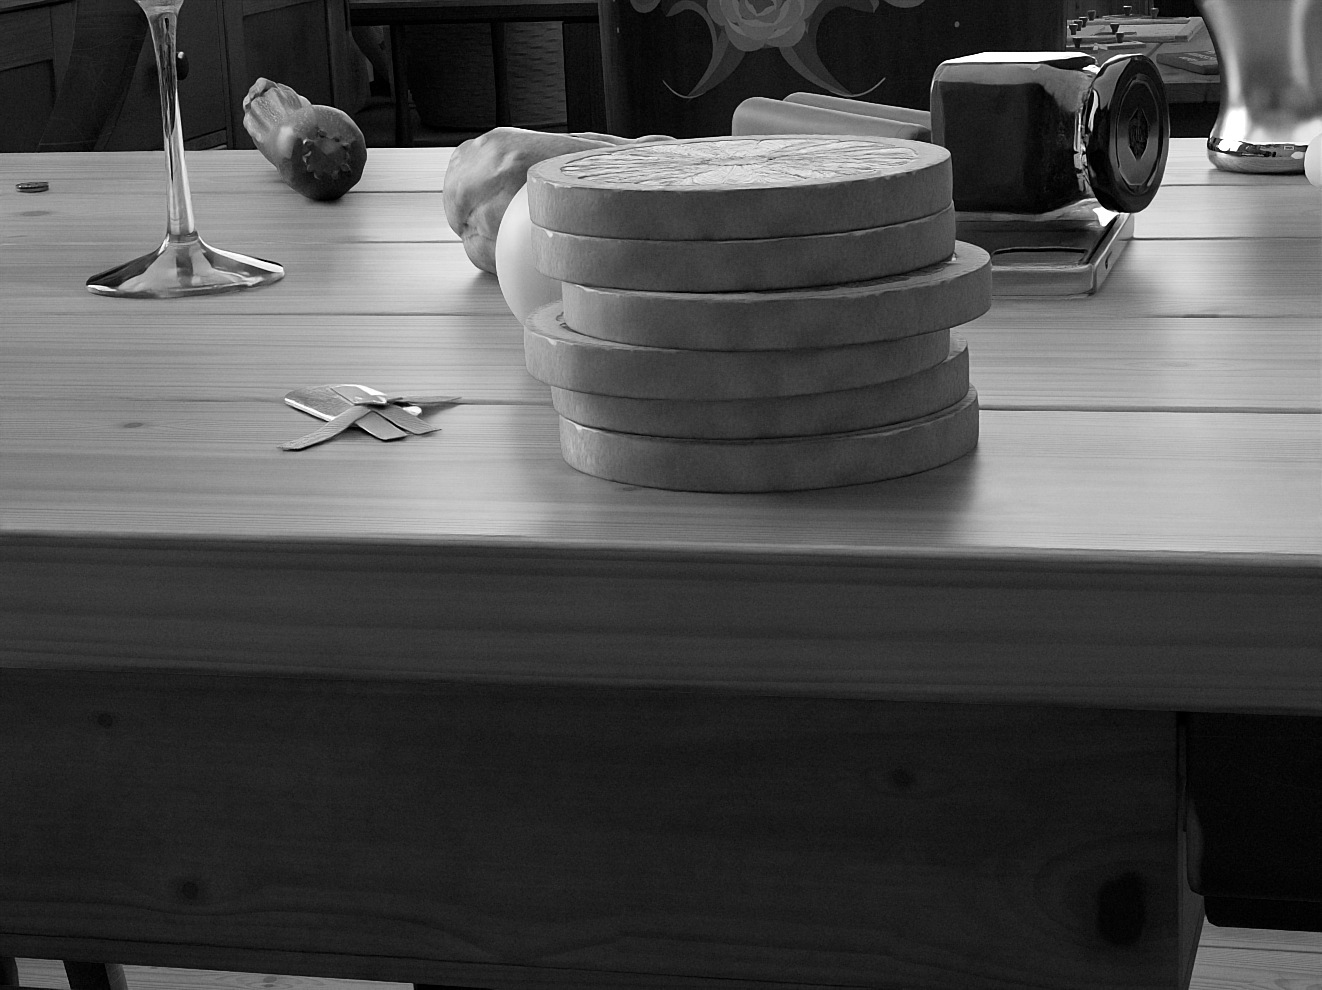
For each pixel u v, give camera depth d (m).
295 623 0.683
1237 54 1.181
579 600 0.663
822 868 0.847
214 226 1.176
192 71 3.580
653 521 0.674
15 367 0.897
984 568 0.637
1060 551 0.634
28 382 0.872
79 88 1.782
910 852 0.839
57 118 1.788
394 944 0.890
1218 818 0.649
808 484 0.696
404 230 1.142
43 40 3.201
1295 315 0.887
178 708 0.889
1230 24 1.175
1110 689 0.636
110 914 0.913
